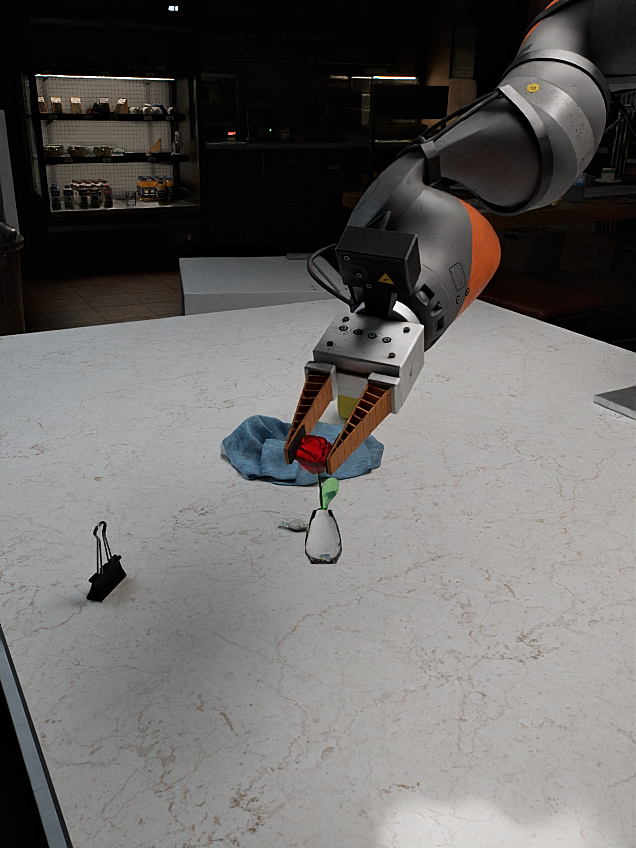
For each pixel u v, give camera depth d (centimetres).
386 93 519.9
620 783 65.6
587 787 65.1
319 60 718.7
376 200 83.0
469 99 705.9
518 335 183.3
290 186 704.3
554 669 78.0
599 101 89.5
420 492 111.3
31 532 99.6
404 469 117.9
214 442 125.5
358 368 73.8
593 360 167.3
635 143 787.2
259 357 165.0
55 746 67.9
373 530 101.5
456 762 67.1
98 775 65.2
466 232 83.3
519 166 87.6
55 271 631.9
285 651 79.6
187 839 59.9
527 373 158.9
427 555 96.4
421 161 84.1
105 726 70.0
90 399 141.3
